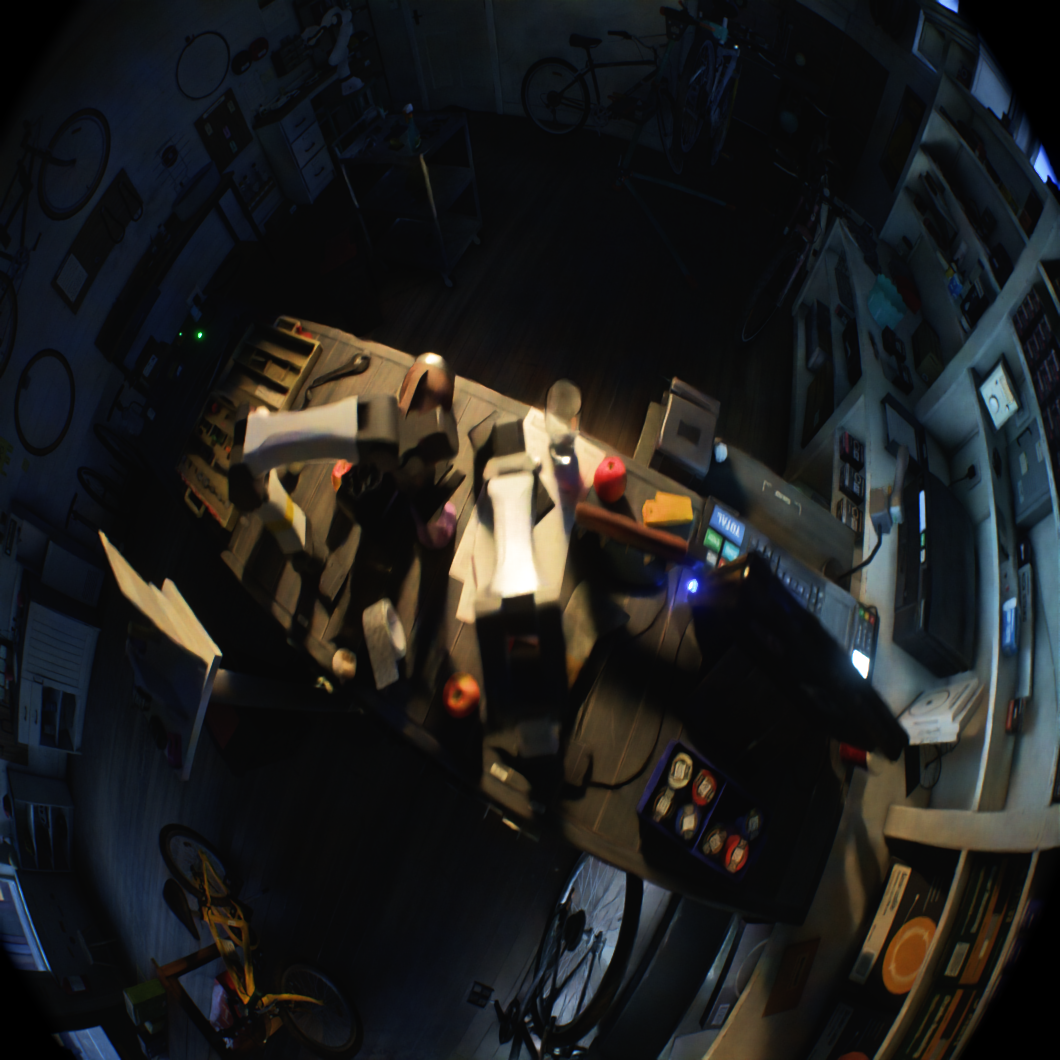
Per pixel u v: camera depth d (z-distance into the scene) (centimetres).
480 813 148.9
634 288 216.0
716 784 68.0
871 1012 29.5
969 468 69.3
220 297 129.9
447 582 85.5
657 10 160.4
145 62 76.9
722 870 60.5
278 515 63.2
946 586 59.3
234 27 131.3
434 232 224.7
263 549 92.2
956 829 31.4
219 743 115.5
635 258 223.4
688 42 222.5
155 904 129.1
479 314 218.6
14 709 82.4
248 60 162.3
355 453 53.3
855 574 107.6
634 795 70.1
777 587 44.1
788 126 246.7
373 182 281.8
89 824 141.3
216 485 96.6
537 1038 113.9
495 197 252.8
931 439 88.9
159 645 64.1
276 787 155.7
